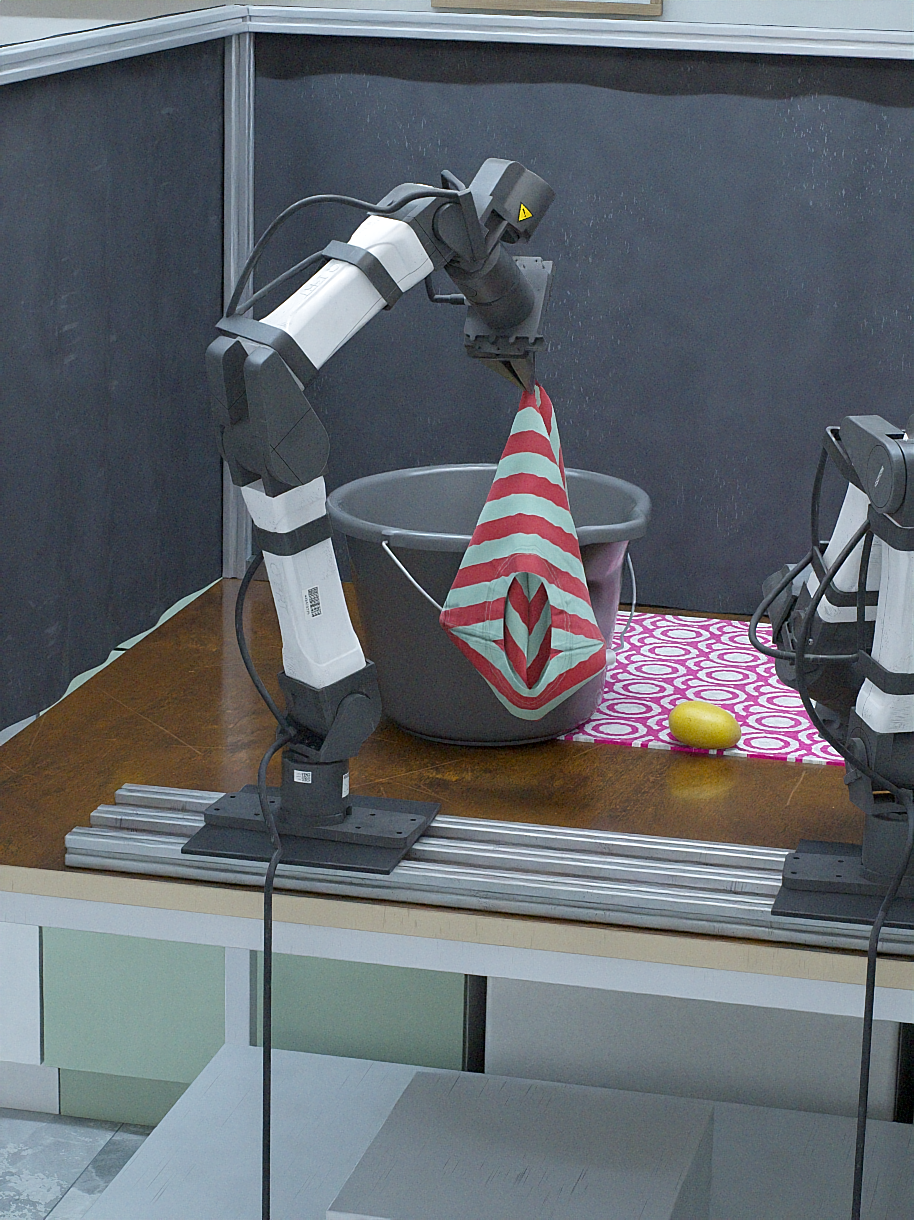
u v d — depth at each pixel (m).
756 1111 3.855
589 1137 3.252
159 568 3.672
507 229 2.797
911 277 3.629
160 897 2.799
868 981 2.592
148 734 3.232
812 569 2.894
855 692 2.885
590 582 3.165
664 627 3.687
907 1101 4.269
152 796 2.939
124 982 4.196
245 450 2.705
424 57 3.700
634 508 3.197
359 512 3.317
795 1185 3.650
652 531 3.784
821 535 3.724
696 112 3.638
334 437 3.839
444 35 3.646
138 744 3.197
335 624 2.780
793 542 3.736
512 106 3.686
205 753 3.173
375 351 3.799
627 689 3.425
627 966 2.717
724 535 3.751
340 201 2.707
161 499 3.667
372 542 3.160
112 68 3.378
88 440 3.394
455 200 2.745
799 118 3.609
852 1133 3.797
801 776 3.144
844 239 3.631
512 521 2.969
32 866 2.827
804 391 3.685
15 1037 4.257
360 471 3.841
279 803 2.875
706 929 2.693
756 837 2.954
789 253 3.652
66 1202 4.075
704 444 3.730
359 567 3.203
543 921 2.718
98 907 2.828
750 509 3.741
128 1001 4.202
